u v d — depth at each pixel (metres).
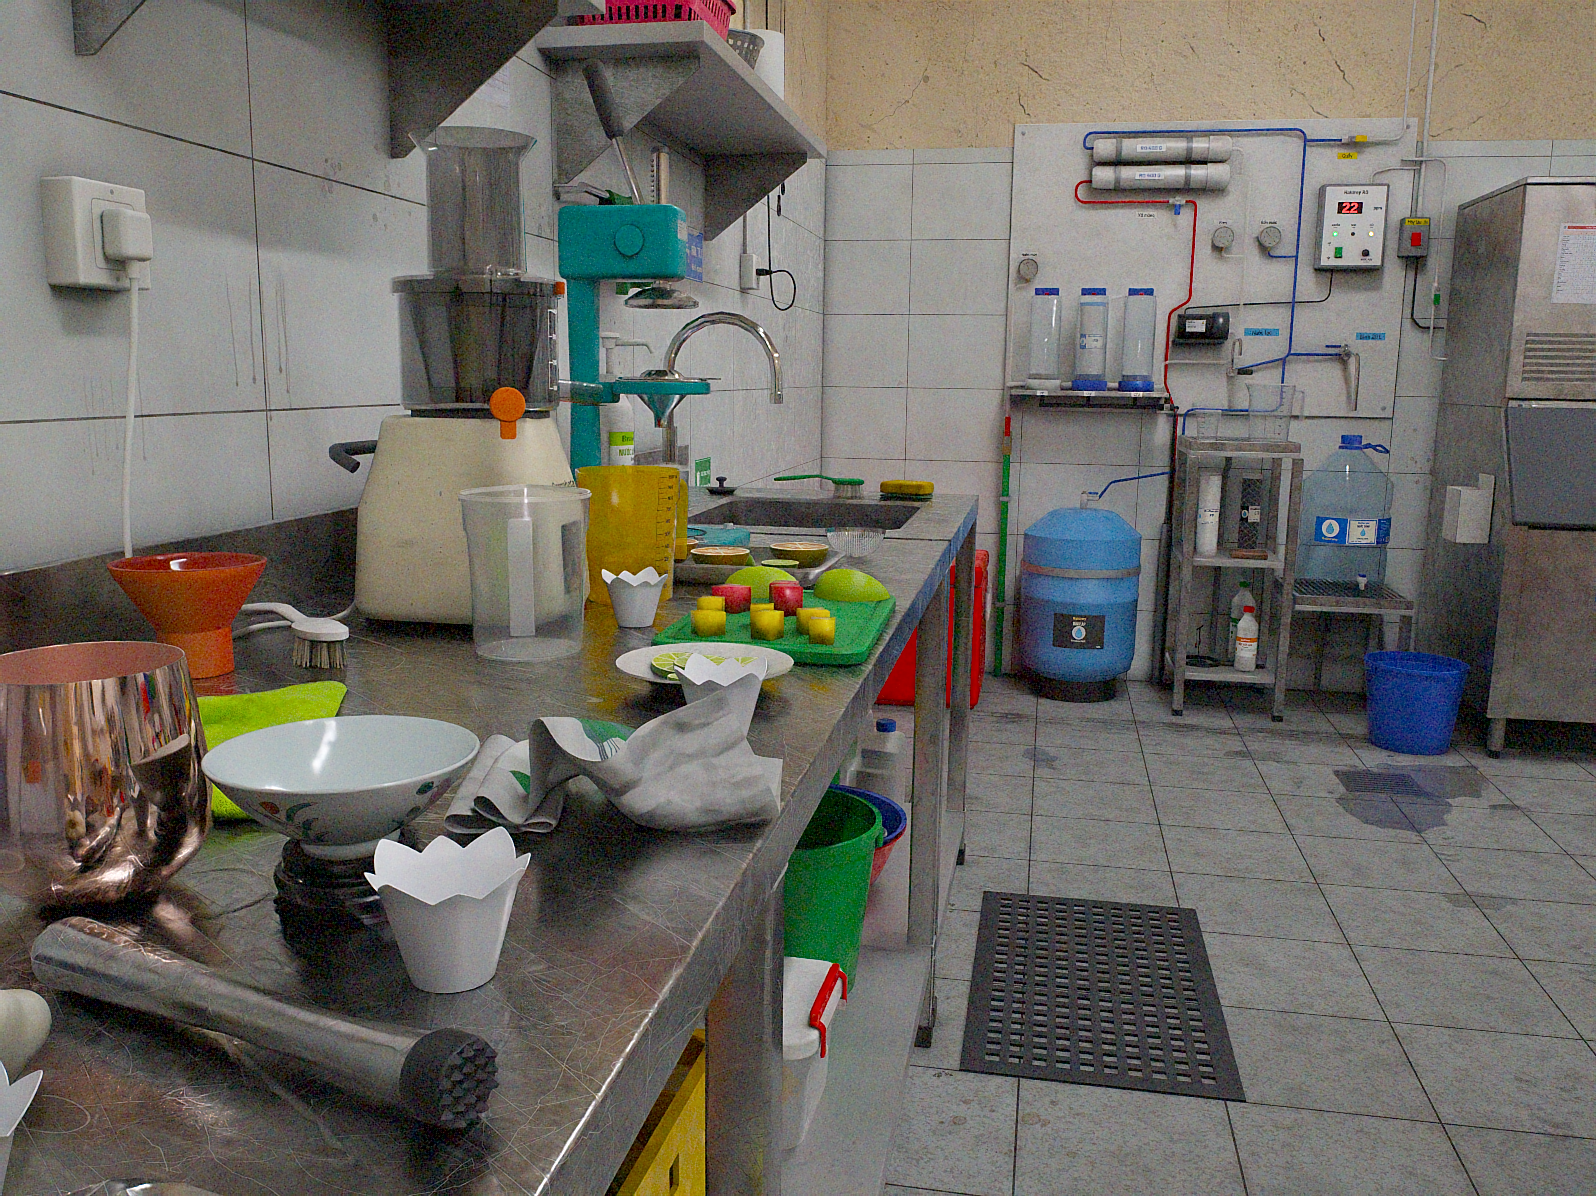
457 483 1.175
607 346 2.045
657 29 1.896
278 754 0.608
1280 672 3.913
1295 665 4.345
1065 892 2.617
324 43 1.380
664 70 1.981
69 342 1.041
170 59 1.141
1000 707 4.077
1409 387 4.124
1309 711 4.072
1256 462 4.257
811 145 2.742
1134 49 4.114
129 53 1.090
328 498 1.434
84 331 1.057
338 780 0.616
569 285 1.723
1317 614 4.302
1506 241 3.531
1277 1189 1.657
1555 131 3.917
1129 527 4.109
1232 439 3.999
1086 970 2.266
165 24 1.132
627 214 1.680
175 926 0.558
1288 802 3.190
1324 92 4.026
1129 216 4.190
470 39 1.488
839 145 4.348
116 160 1.082
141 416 1.129
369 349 1.505
